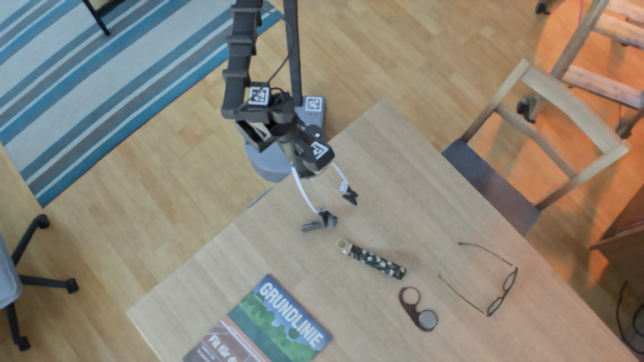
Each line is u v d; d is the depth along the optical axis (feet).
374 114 4.018
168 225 6.178
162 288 3.537
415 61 7.008
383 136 3.955
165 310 3.485
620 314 5.853
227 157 6.490
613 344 3.424
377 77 6.911
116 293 5.882
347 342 3.434
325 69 6.942
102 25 6.822
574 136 6.663
